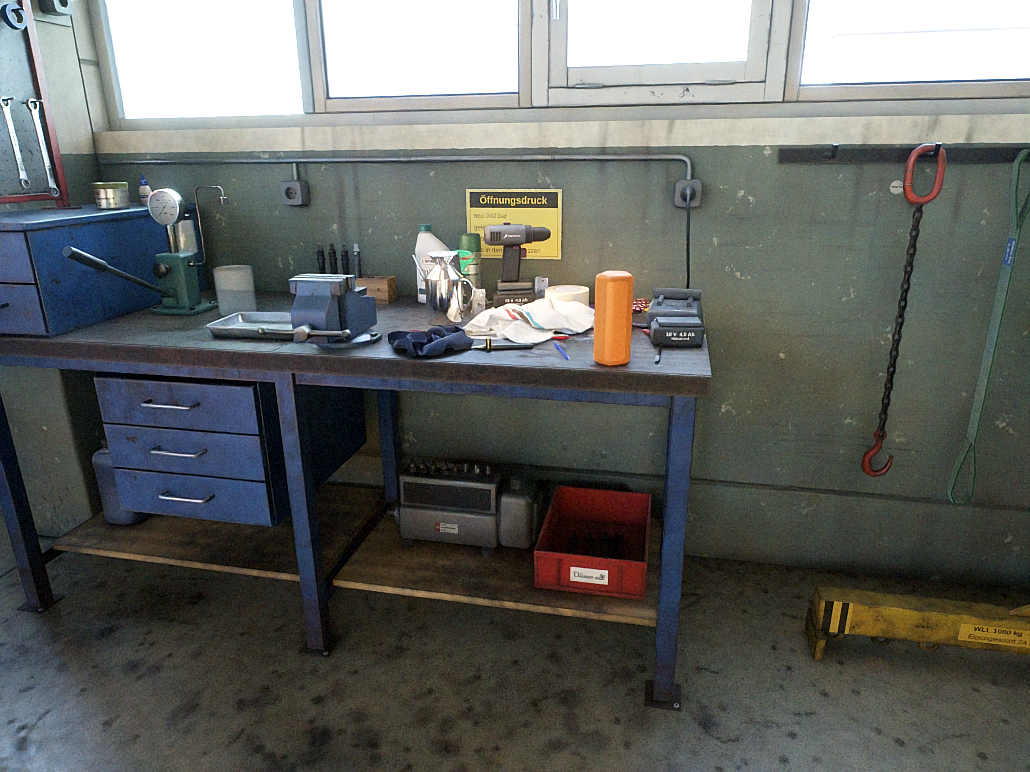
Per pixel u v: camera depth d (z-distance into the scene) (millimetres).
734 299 2109
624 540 2148
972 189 1884
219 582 2284
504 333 1733
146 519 2314
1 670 1899
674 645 1704
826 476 2219
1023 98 1861
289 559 2077
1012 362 1997
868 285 2016
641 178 2058
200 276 2362
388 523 2274
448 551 2110
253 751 1635
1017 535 2148
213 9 2273
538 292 2093
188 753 1630
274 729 1697
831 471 2211
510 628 2049
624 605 1851
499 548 2123
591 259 2164
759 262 2061
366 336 1702
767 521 2310
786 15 1897
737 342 2148
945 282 1970
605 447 2352
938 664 1885
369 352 1632
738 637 2000
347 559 2114
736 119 1955
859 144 1909
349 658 1934
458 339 1619
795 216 2000
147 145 2366
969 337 2001
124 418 1844
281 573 2012
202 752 1633
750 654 1932
